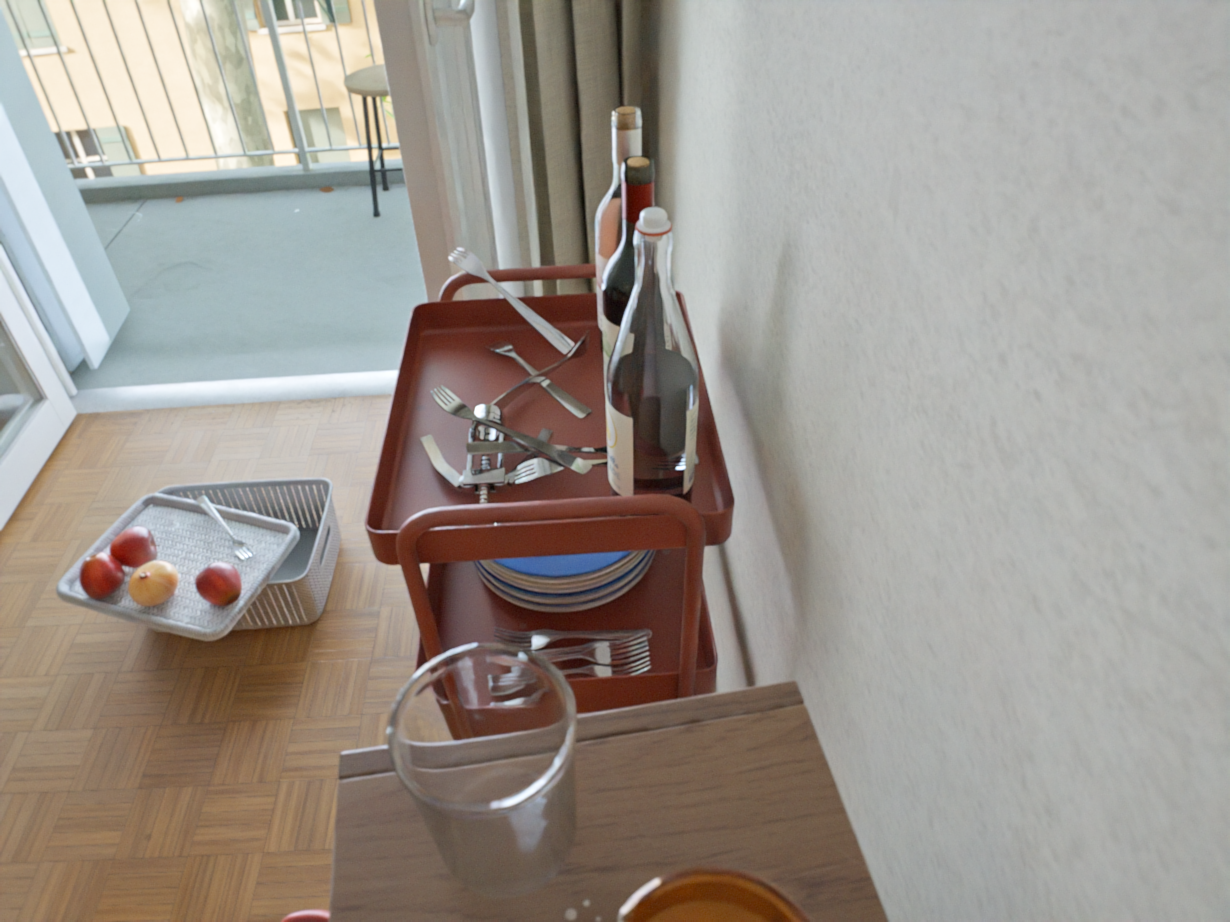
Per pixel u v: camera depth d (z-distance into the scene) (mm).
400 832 354
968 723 406
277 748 1421
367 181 3192
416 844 350
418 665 970
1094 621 297
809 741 382
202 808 1340
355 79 2757
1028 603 344
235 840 1299
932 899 461
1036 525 334
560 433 945
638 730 389
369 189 3165
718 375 1092
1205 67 226
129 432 2083
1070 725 316
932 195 412
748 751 379
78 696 1502
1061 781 324
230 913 1215
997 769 377
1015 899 364
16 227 2047
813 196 616
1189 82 232
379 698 1494
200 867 1267
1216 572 235
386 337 2383
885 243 480
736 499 1014
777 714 393
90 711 1478
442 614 1107
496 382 1021
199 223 2986
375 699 1492
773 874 338
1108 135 272
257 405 2156
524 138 1581
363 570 1724
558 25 1401
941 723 439
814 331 637
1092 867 304
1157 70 245
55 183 2121
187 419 2118
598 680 949
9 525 1840
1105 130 273
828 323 600
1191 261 238
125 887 1243
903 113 440
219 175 3164
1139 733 274
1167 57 240
